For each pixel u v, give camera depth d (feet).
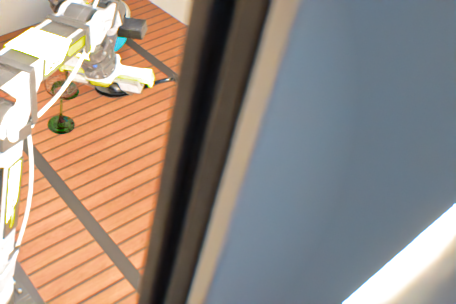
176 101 0.444
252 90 0.367
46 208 3.861
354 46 0.375
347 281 0.765
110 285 3.397
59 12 2.934
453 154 0.678
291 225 0.512
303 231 0.540
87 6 2.963
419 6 0.393
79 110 4.636
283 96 0.362
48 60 2.497
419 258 0.958
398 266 0.898
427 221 0.820
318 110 0.402
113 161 4.185
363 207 0.603
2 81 2.317
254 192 0.425
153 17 5.709
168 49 5.272
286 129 0.392
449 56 0.481
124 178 4.053
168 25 5.588
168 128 0.466
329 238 0.601
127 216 3.791
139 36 3.332
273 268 0.556
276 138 0.391
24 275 3.330
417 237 0.847
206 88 0.424
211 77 0.420
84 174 4.092
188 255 0.507
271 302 0.623
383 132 0.501
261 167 0.406
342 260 0.685
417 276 1.055
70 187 4.000
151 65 5.087
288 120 0.385
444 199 0.796
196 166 0.475
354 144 0.480
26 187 4.010
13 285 3.201
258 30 0.346
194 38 0.400
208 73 0.414
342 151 0.474
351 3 0.340
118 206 3.859
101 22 2.920
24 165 4.176
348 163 0.499
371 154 0.518
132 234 3.678
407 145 0.561
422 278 1.101
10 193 2.617
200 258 0.497
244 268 0.511
